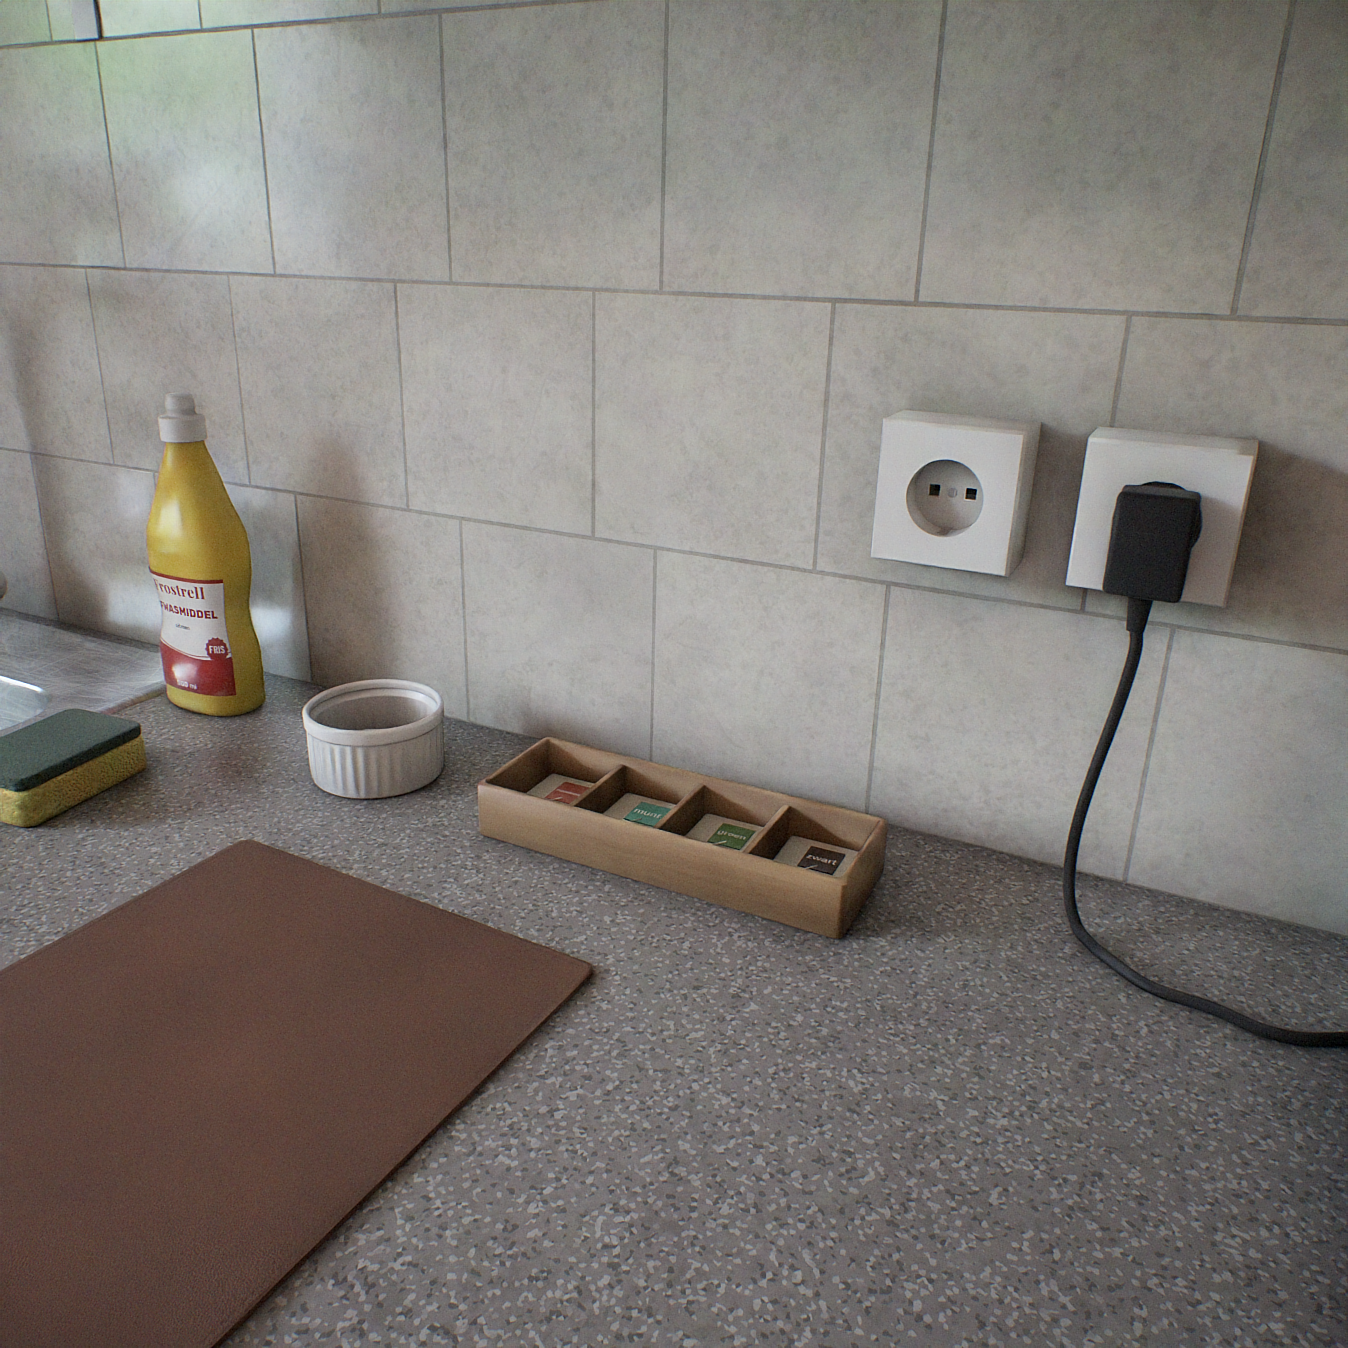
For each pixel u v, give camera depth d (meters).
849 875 0.570
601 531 0.722
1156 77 0.512
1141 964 0.562
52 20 0.804
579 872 0.633
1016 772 0.643
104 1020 0.502
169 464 0.771
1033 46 0.531
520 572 0.761
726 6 0.589
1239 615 0.564
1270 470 0.539
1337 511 0.531
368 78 0.700
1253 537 0.551
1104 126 0.527
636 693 0.748
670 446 0.681
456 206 0.699
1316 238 0.503
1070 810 0.635
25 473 0.973
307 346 0.787
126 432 0.898
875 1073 0.484
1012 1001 0.532
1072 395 0.569
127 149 0.808
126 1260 0.386
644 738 0.756
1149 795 0.612
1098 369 0.560
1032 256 0.558
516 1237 0.402
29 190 0.866
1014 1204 0.420
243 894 0.600
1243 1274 0.393
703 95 0.608
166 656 0.823
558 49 0.638
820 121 0.585
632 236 0.652
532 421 0.721
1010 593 0.614
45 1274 0.380
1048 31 0.526
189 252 0.811
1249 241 0.515
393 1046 0.490
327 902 0.594
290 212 0.759
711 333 0.647
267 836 0.663
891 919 0.595
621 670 0.748
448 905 0.599
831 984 0.542
